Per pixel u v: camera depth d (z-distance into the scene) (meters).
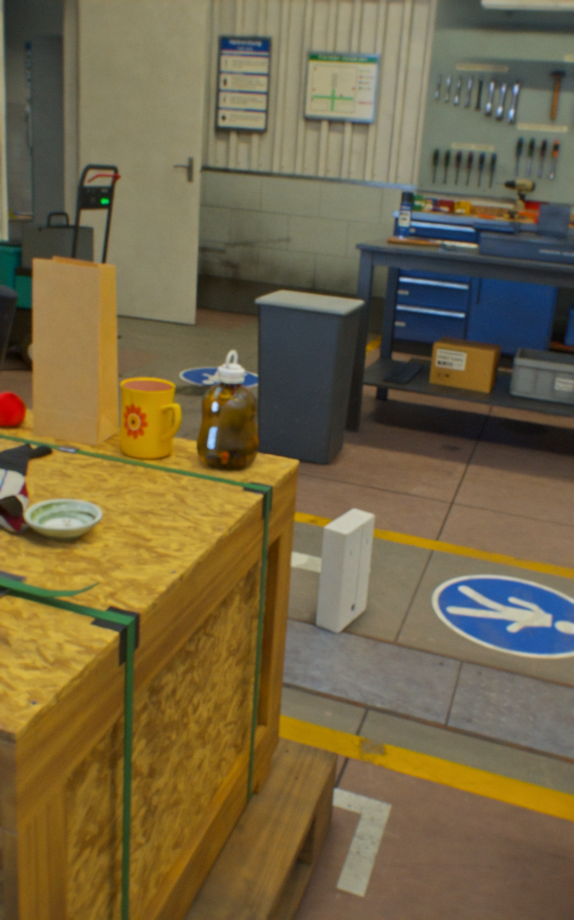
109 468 1.336
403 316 6.120
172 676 1.090
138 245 6.511
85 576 0.992
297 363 3.639
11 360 5.055
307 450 3.735
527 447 4.241
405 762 1.883
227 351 5.793
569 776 1.885
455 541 3.062
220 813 1.312
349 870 1.578
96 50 6.216
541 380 4.129
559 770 1.901
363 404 4.766
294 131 6.817
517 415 4.817
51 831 0.806
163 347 5.745
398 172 6.641
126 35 6.140
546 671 2.287
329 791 1.615
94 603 0.935
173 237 6.432
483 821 1.730
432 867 1.603
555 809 1.780
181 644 1.054
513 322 5.889
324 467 3.704
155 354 5.524
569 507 3.487
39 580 0.974
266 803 1.497
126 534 1.111
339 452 3.919
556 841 1.694
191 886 1.229
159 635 0.984
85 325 1.384
